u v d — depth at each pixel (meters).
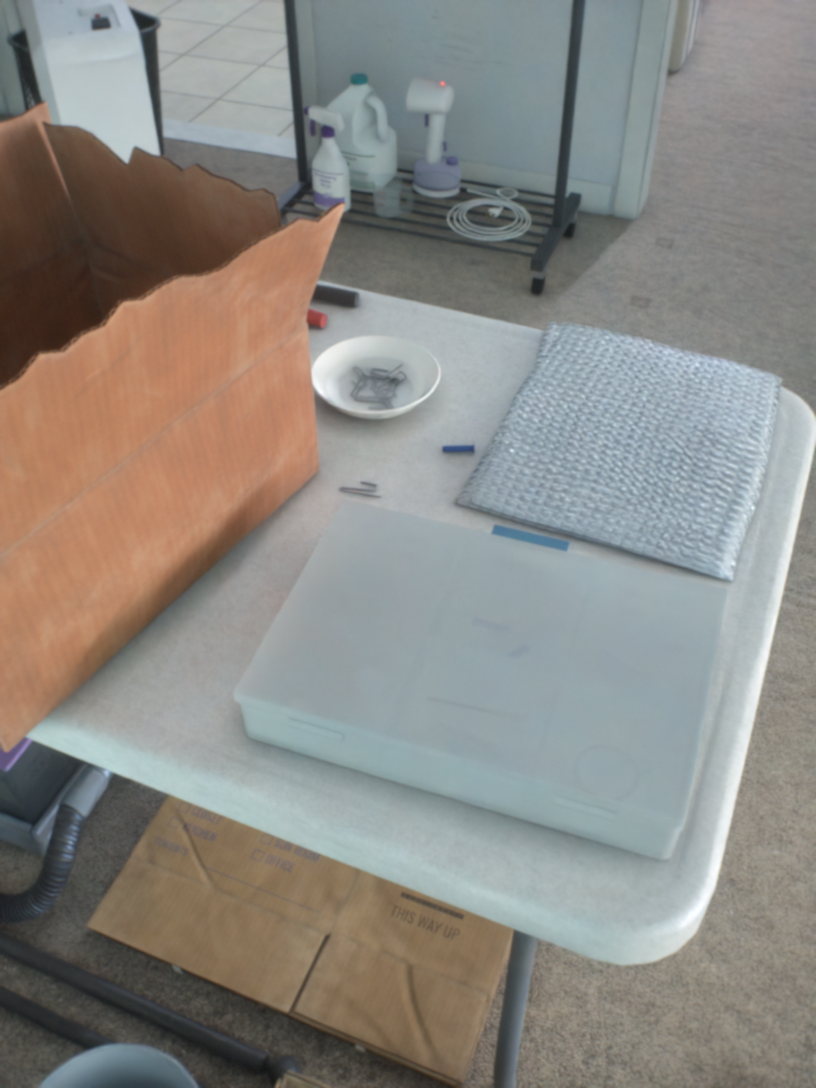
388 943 1.336
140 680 0.770
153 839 1.442
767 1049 1.282
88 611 0.726
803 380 2.257
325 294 1.116
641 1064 1.272
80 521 0.690
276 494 0.882
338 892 1.386
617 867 0.663
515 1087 1.149
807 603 1.804
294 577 0.843
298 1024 1.309
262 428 0.822
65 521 0.679
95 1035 1.277
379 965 1.316
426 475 0.929
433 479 0.925
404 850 0.673
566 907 0.644
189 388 0.727
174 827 1.455
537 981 1.346
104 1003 1.328
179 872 1.407
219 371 0.749
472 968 1.312
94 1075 1.082
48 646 0.708
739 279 2.549
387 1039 1.251
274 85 3.412
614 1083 1.257
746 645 0.790
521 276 2.561
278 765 0.718
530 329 1.090
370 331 1.089
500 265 2.598
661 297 2.492
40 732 0.762
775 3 3.979
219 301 0.703
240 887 1.391
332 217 0.725
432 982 1.300
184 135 3.138
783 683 1.683
